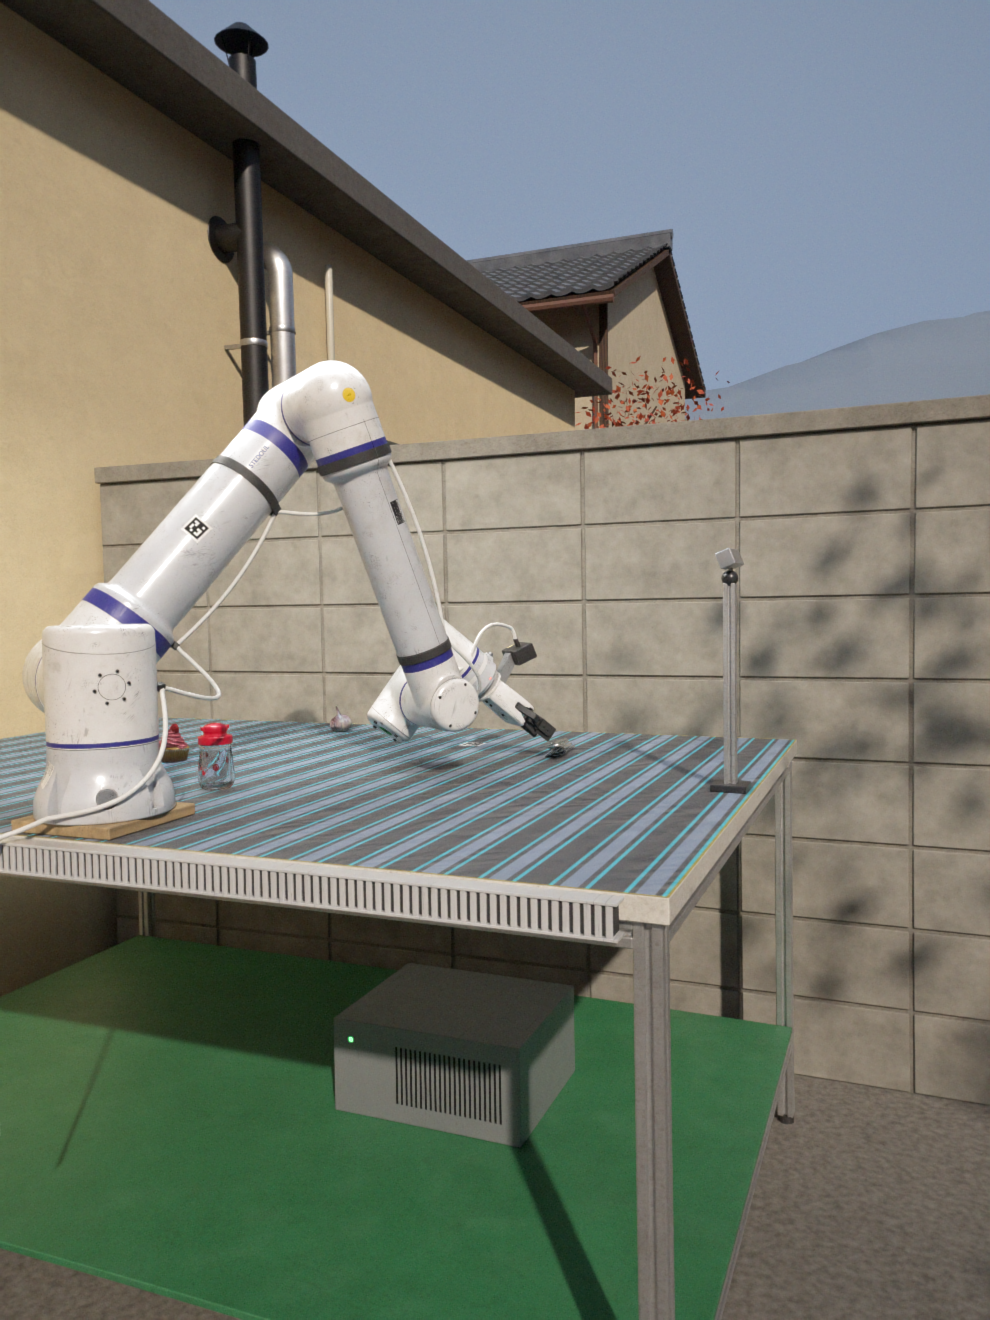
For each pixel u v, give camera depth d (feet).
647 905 3.658
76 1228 5.315
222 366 12.948
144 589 5.474
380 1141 6.057
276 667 9.952
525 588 8.967
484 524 9.071
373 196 15.020
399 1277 4.864
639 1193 3.773
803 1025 8.333
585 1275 4.854
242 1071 6.994
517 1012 6.432
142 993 8.437
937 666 7.803
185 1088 6.775
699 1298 4.693
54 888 10.380
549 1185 5.580
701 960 8.603
